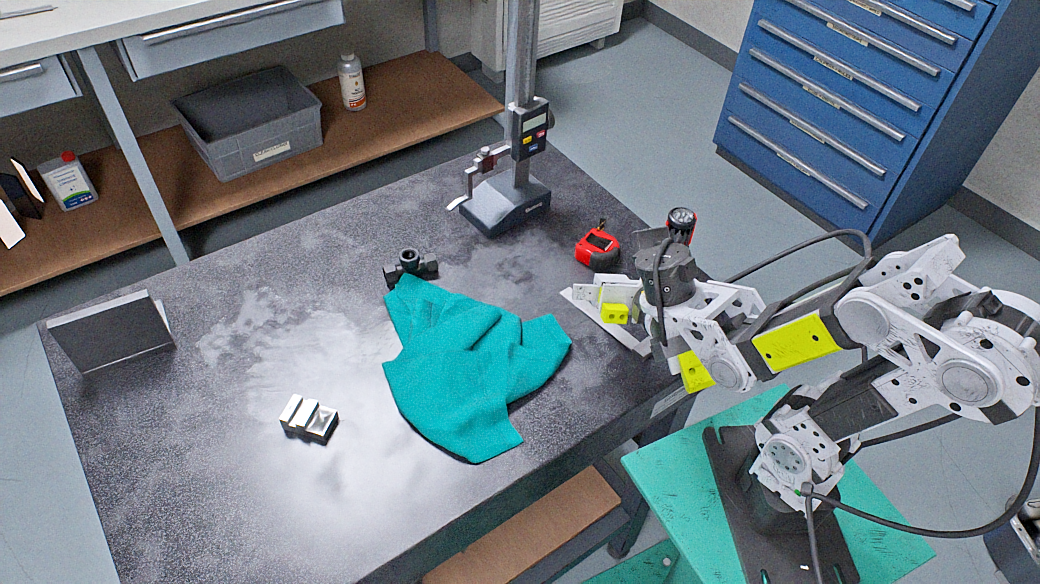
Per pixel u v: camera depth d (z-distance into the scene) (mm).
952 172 2411
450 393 917
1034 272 2444
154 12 1611
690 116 3012
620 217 1191
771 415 718
